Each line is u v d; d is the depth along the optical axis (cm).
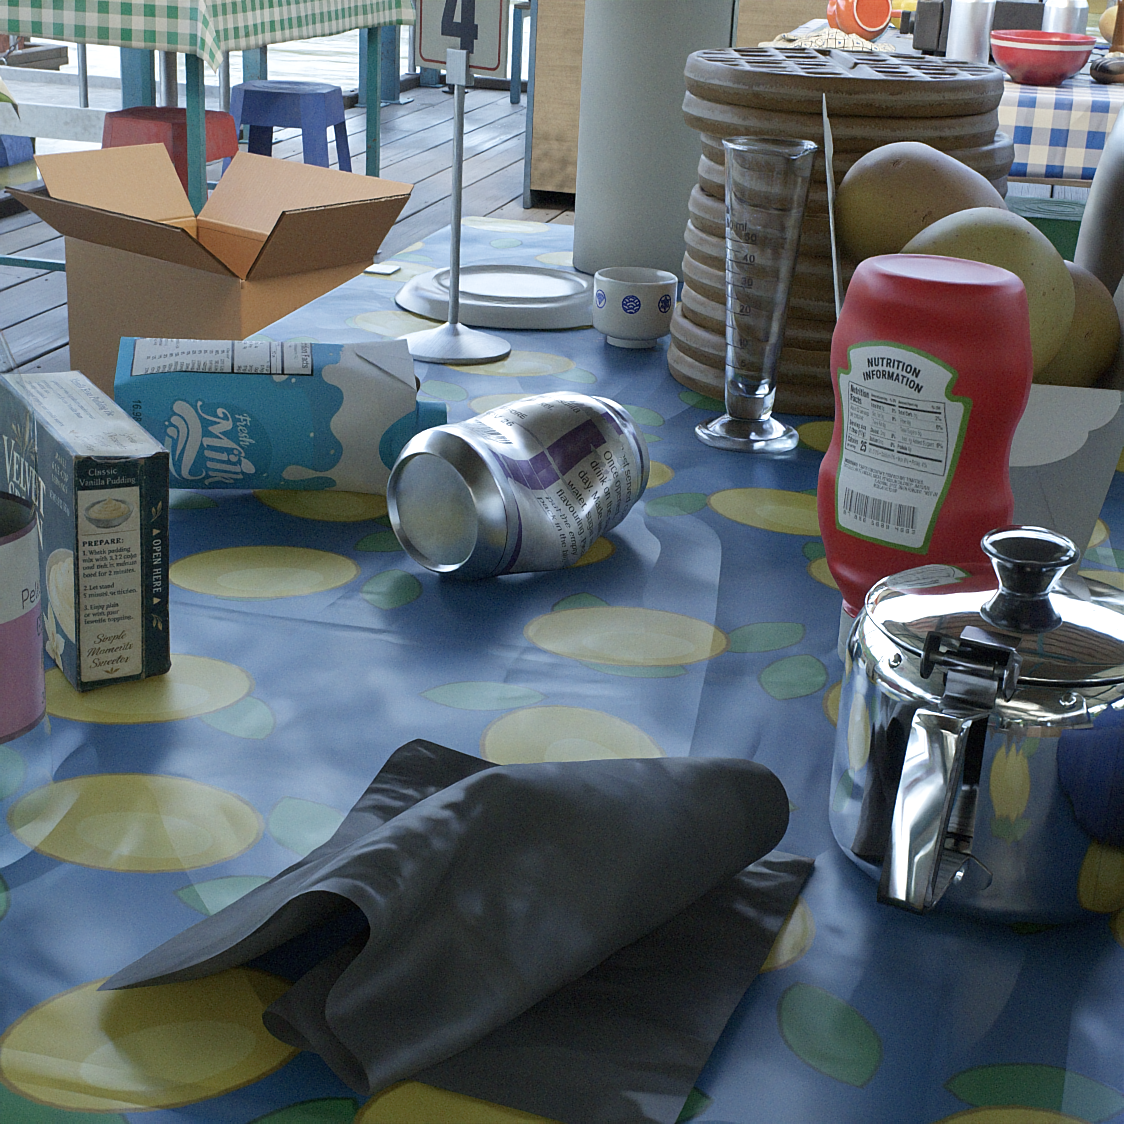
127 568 66.1
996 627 53.9
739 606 77.9
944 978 52.4
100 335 356.9
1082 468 79.1
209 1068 47.0
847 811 57.0
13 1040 47.7
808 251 100.9
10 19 390.8
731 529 87.0
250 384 85.4
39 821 58.4
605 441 82.6
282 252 327.8
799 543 85.6
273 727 65.3
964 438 67.0
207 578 78.1
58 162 361.5
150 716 65.7
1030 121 268.4
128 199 369.9
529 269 132.9
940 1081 47.9
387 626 74.2
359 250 344.8
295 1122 45.1
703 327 108.4
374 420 86.2
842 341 69.1
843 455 70.2
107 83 815.2
